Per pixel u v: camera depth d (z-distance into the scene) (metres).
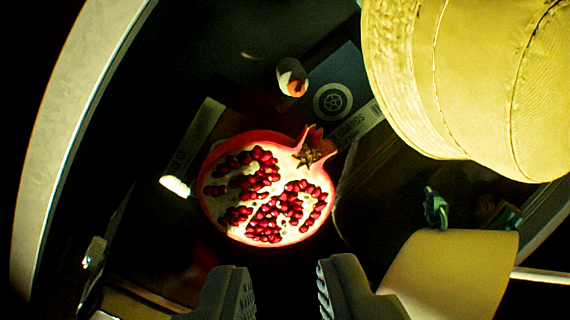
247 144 0.204
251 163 0.212
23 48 0.985
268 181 0.221
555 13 0.104
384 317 0.054
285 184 0.224
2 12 0.867
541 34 0.111
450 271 0.232
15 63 1.012
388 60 0.210
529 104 0.131
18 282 0.361
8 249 1.621
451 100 0.175
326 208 0.239
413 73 0.197
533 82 0.124
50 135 0.241
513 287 2.449
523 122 0.138
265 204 0.231
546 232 0.395
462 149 0.211
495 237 0.241
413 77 0.199
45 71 1.064
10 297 0.389
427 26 0.168
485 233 0.255
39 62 1.036
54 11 0.934
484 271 0.212
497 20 0.125
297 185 0.224
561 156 0.146
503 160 0.166
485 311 0.189
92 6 0.188
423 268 0.250
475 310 0.195
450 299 0.216
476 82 0.149
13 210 1.439
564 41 0.106
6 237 1.557
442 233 0.278
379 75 0.227
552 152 0.145
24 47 0.984
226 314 0.063
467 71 0.151
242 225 0.240
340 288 0.069
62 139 0.245
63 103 0.227
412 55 0.190
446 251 0.251
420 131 0.240
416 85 0.202
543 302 3.037
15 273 0.349
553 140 0.138
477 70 0.145
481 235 0.253
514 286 2.442
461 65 0.154
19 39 0.958
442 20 0.158
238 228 0.241
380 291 0.269
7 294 1.756
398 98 0.227
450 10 0.151
